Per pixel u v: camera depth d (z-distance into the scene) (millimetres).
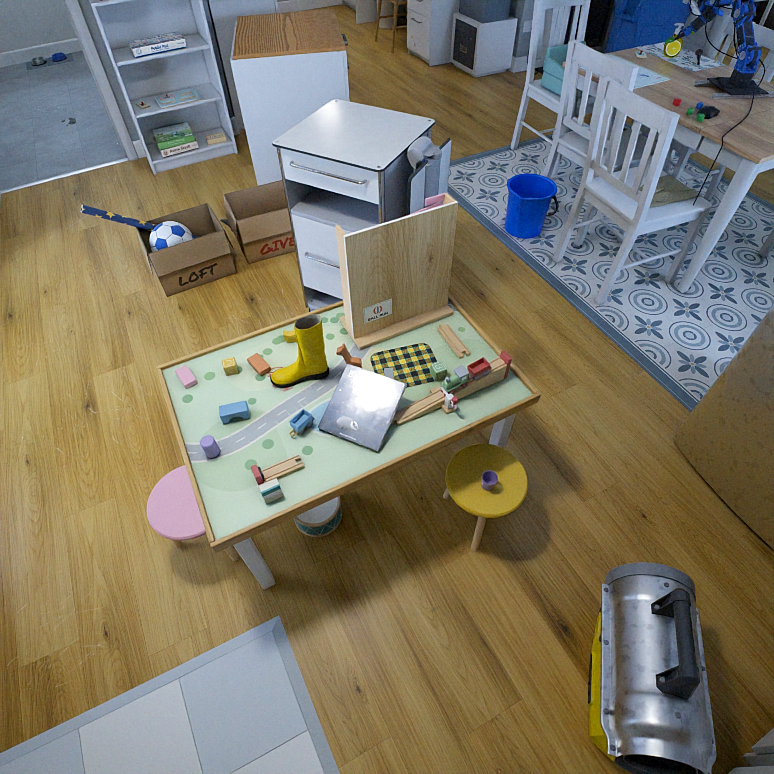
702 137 2141
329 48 2640
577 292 2536
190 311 2484
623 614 1307
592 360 2247
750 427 1567
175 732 1375
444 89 4209
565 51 2982
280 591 1629
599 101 2054
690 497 1817
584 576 1646
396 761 1336
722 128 2074
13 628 1555
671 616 1242
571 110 2474
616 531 1741
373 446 1369
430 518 1784
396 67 4552
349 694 1441
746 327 2368
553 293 2535
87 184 3302
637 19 3660
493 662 1489
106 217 2363
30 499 1843
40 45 4908
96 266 2730
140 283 2629
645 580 1328
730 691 1421
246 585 1642
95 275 2680
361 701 1429
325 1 5852
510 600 1602
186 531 1465
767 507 1605
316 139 1749
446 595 1615
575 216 2481
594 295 2521
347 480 1312
